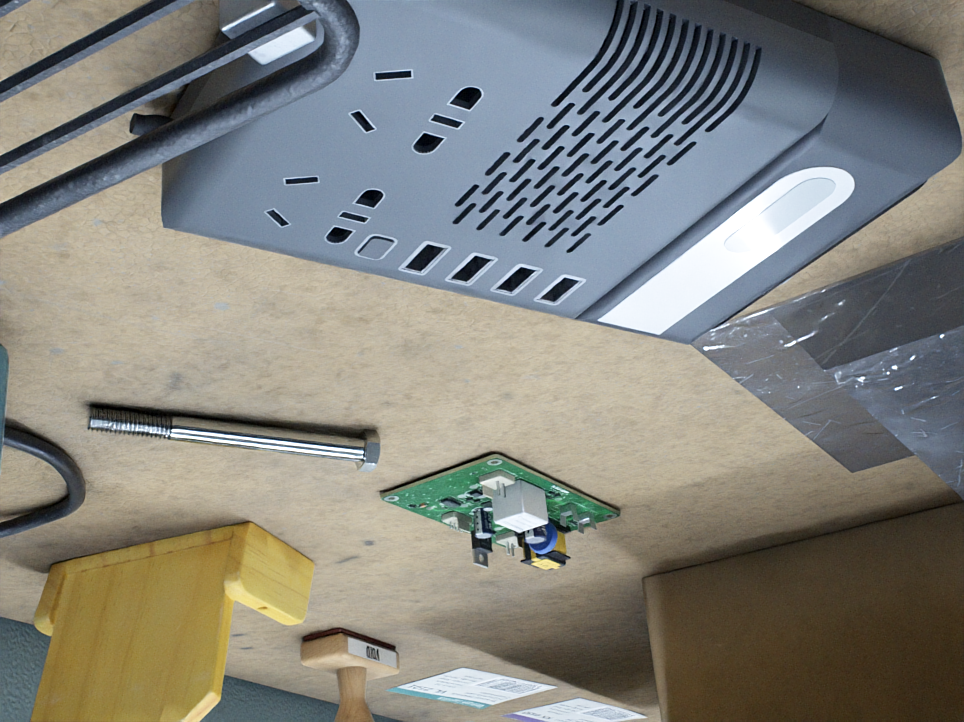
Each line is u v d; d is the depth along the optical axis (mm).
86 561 604
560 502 582
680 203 324
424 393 480
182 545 589
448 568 664
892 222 398
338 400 480
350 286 408
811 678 637
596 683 917
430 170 304
